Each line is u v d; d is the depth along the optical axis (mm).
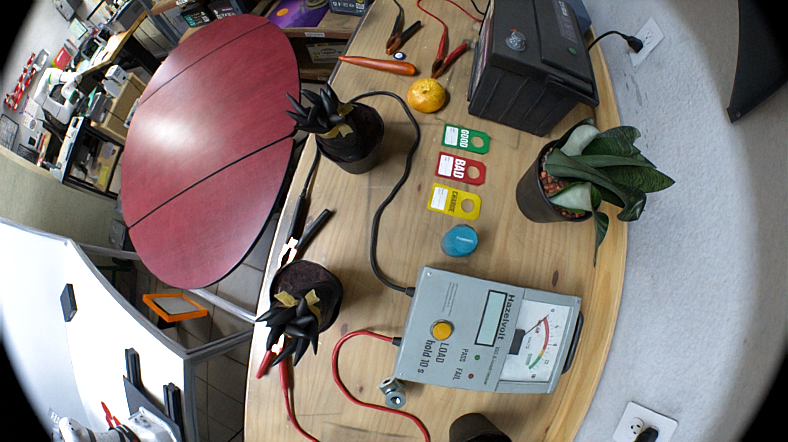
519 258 416
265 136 636
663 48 236
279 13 1097
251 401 354
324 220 423
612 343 307
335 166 454
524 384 297
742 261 91
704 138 176
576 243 419
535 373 309
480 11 558
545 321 328
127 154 645
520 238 424
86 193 858
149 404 344
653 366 194
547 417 340
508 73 337
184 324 1193
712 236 156
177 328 1184
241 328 1207
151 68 1361
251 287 1263
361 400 362
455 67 505
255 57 709
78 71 879
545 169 347
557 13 320
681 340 162
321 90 279
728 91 106
